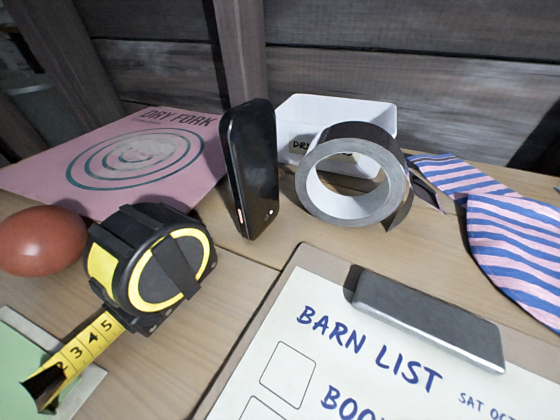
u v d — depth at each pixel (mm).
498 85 356
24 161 322
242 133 149
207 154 332
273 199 224
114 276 127
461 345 143
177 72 602
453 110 403
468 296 184
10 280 197
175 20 510
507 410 127
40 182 282
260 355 149
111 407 133
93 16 596
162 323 170
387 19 362
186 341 160
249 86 451
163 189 269
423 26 350
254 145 165
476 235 222
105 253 133
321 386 137
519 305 178
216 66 544
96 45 658
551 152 365
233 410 129
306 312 170
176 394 138
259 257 214
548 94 339
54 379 131
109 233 133
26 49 2128
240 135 148
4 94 1245
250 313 175
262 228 226
